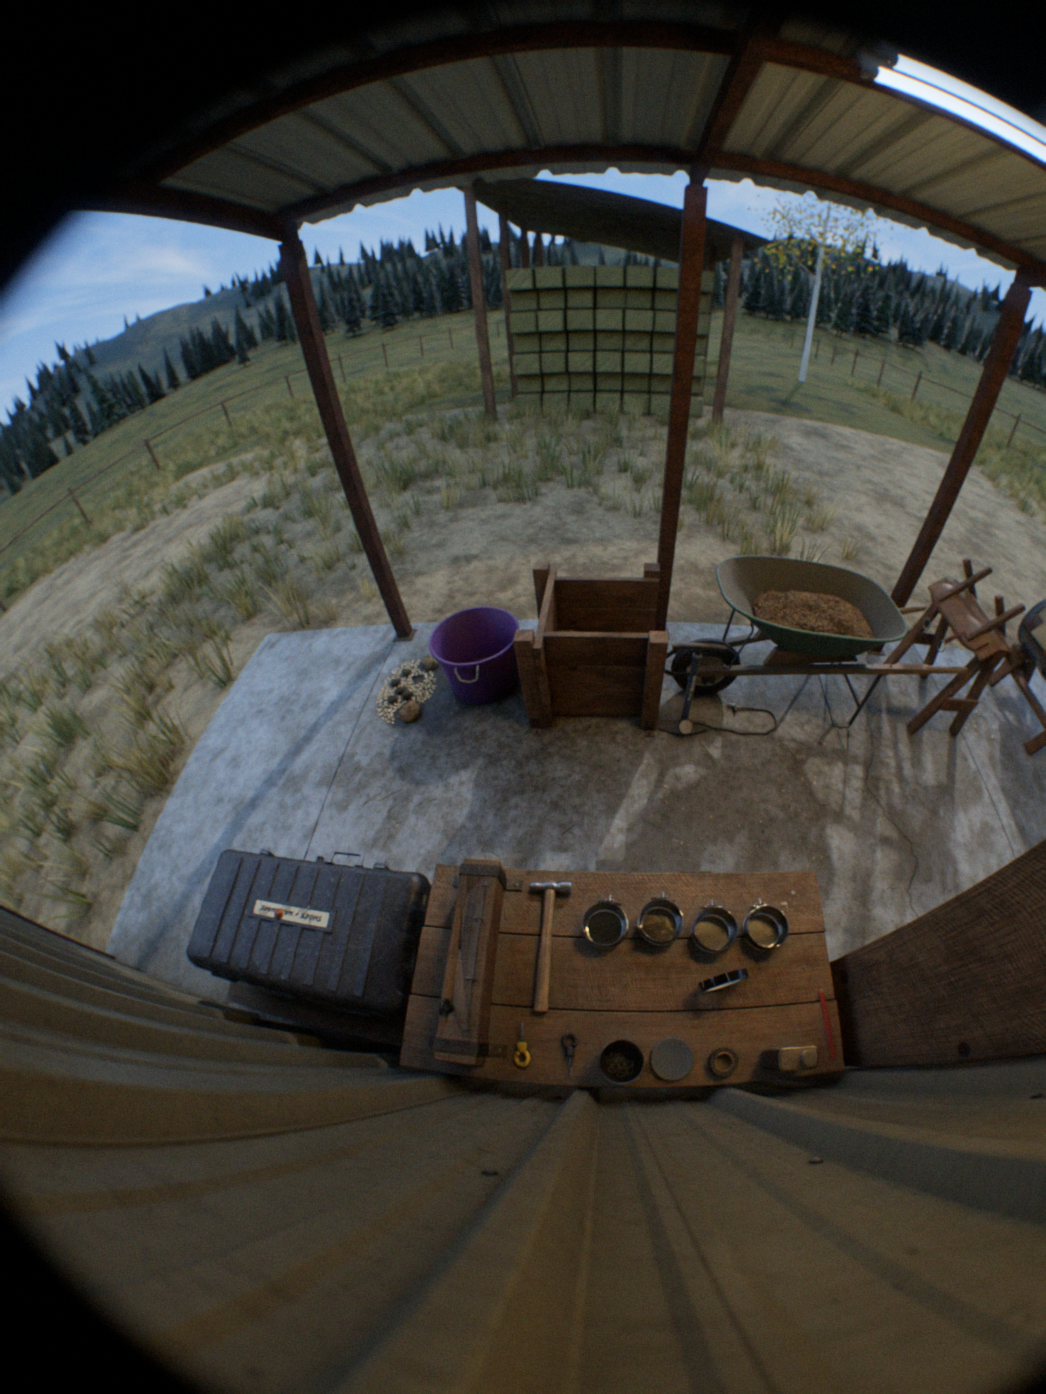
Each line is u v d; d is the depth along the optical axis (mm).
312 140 499
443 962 944
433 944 970
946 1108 383
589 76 453
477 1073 803
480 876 985
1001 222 704
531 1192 202
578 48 337
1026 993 433
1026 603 3604
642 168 1005
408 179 874
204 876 1845
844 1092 671
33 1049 160
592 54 362
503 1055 827
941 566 3847
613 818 2131
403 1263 131
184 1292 51
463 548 3683
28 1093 87
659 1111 697
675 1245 172
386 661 2794
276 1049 631
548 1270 126
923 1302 80
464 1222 194
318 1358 52
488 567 3467
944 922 644
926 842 2028
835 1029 849
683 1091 1009
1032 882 462
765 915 1019
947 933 631
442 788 2217
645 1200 253
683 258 1207
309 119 407
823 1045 830
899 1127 276
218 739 2400
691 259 1207
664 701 2578
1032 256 814
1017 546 4574
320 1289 90
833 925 1802
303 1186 185
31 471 24046
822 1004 881
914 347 33604
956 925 611
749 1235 182
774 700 2598
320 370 1493
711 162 779
